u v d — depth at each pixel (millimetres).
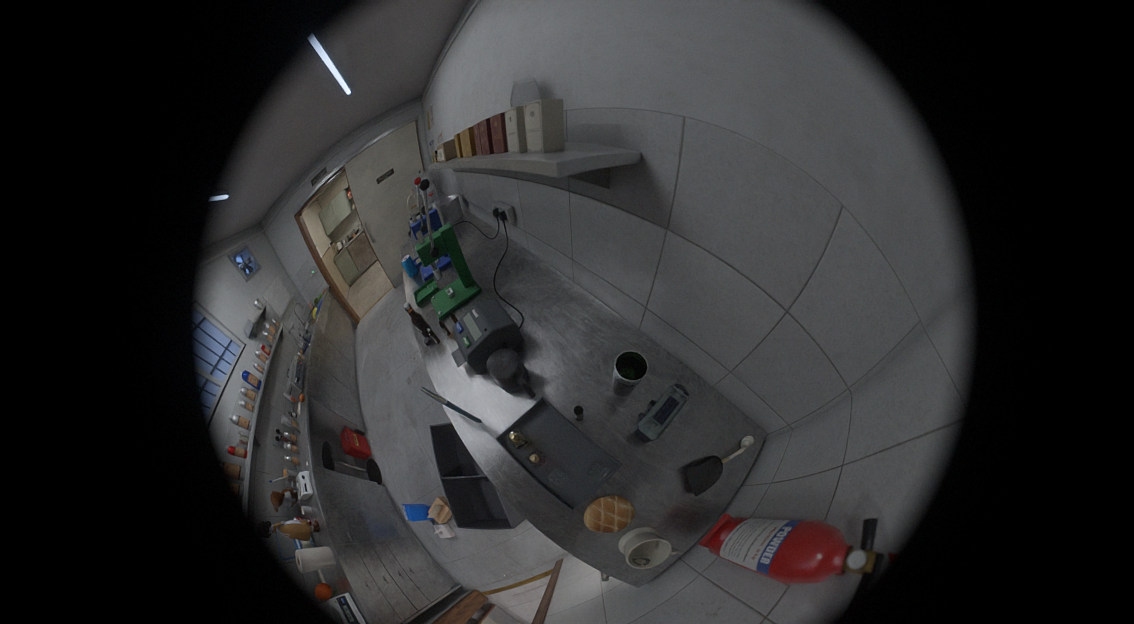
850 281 111
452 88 439
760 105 84
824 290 175
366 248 2418
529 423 497
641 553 246
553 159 243
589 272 701
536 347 639
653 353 623
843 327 148
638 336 660
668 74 141
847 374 143
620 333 668
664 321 570
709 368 524
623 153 292
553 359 615
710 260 364
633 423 500
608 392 555
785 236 208
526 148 321
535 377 581
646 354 622
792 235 195
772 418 388
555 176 249
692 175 282
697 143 229
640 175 358
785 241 213
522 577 482
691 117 195
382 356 1534
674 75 136
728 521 195
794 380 295
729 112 139
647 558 218
